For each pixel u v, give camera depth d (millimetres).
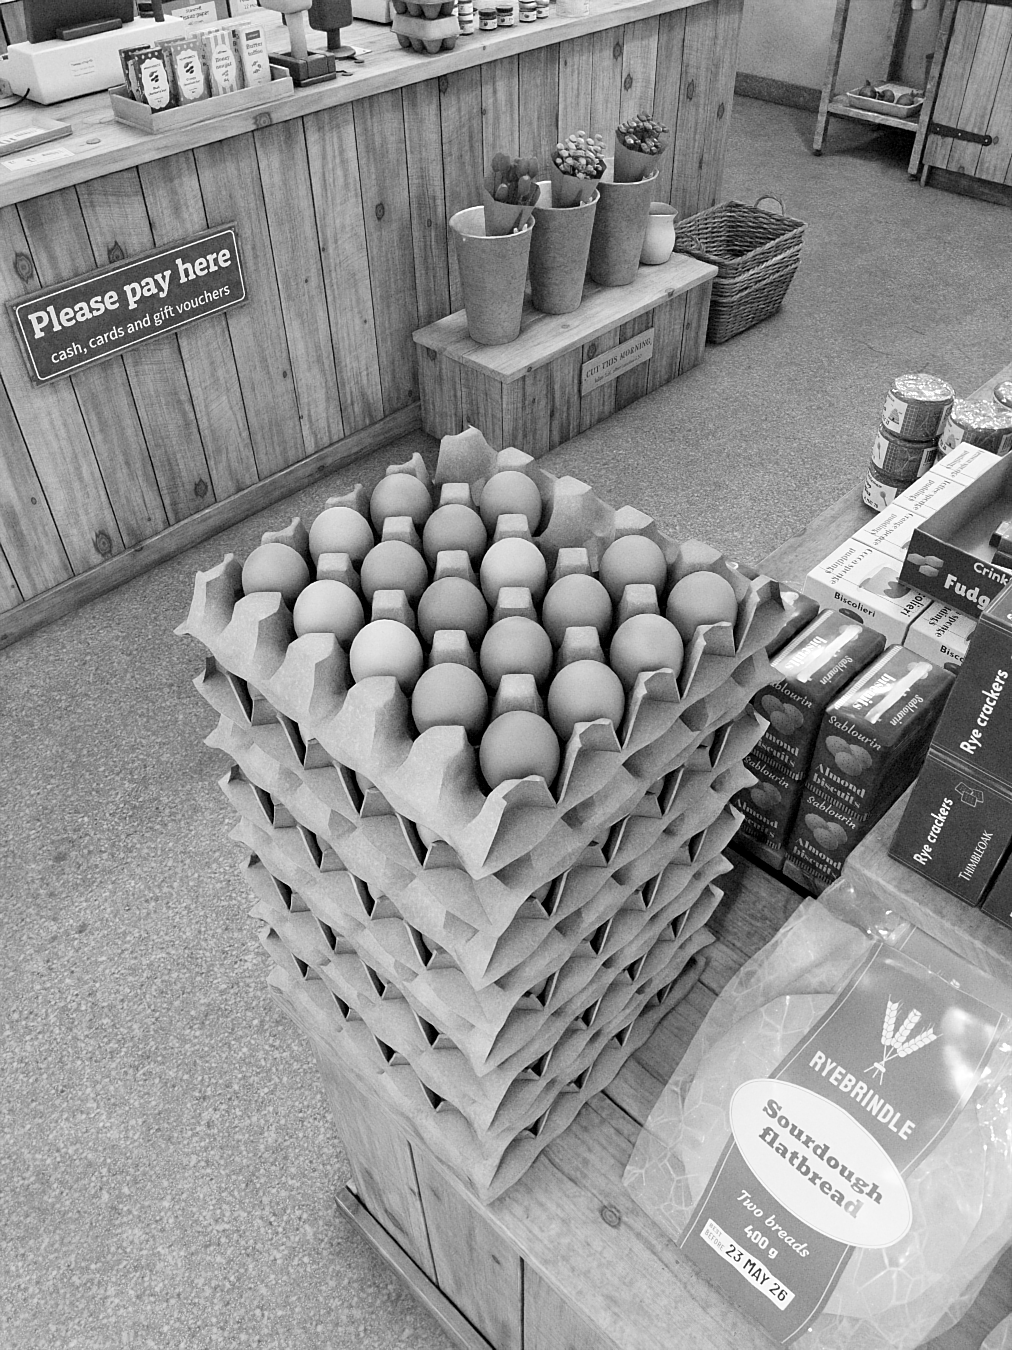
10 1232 1430
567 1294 812
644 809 694
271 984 974
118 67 2225
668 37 2912
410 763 578
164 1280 1384
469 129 2564
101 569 2397
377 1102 929
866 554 1163
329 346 2582
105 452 2272
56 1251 1411
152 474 2389
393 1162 1100
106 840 1922
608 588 686
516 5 2741
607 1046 916
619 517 714
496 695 614
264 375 2480
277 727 696
